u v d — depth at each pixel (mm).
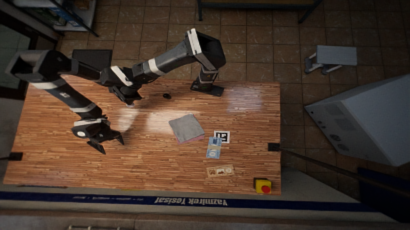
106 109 749
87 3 1581
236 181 693
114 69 421
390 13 1707
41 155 715
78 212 583
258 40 1662
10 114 1303
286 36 1668
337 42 1654
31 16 1368
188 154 713
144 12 1727
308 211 669
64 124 738
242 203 719
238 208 678
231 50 1645
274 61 1622
